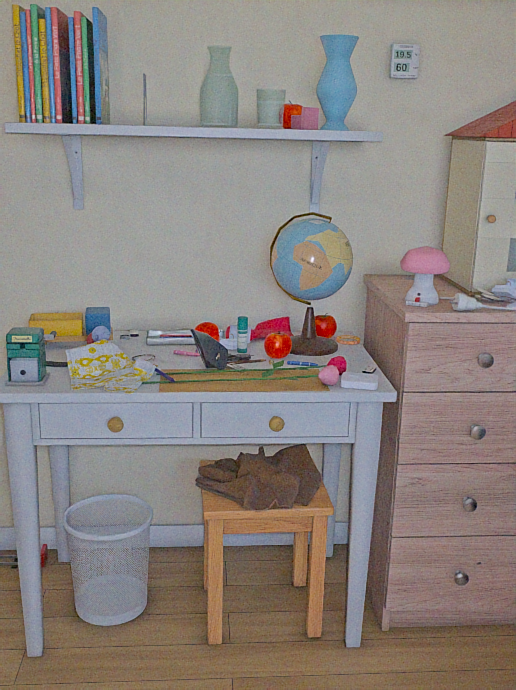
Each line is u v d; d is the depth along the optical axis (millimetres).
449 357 1679
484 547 1822
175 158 1940
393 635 1875
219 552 1756
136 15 1840
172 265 2016
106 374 1653
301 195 1990
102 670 1729
